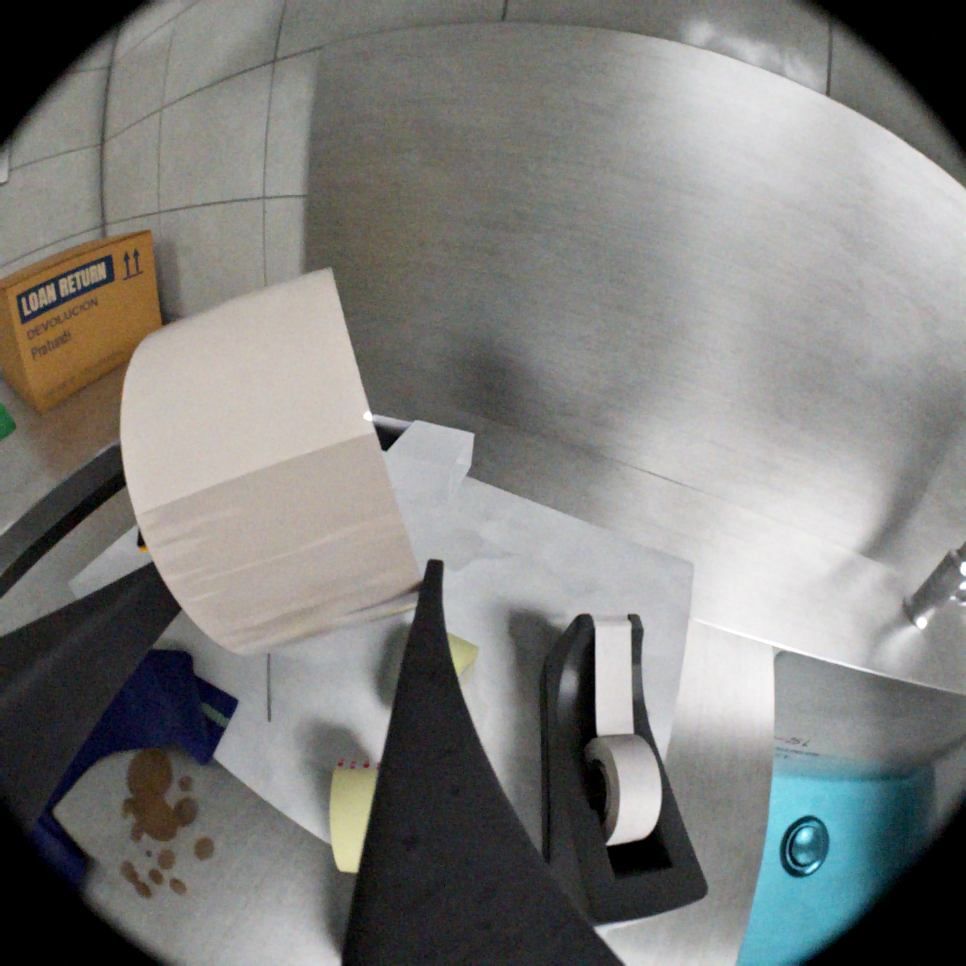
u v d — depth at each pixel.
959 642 0.251
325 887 0.128
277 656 0.226
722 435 0.377
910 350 0.242
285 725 0.193
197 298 0.567
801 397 0.321
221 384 0.066
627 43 0.208
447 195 0.349
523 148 0.300
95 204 0.514
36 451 0.320
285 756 0.179
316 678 0.220
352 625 0.093
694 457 0.401
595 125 0.267
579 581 0.305
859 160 0.181
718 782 0.186
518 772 0.192
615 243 0.322
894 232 0.198
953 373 0.222
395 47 0.264
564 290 0.364
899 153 0.152
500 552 0.319
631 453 0.428
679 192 0.275
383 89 0.297
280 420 0.067
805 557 0.352
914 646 0.257
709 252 0.293
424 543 0.316
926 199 0.160
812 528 0.380
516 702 0.226
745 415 0.356
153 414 0.062
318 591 0.077
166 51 0.299
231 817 0.144
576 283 0.356
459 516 0.344
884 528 0.336
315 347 0.070
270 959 0.085
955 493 0.269
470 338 0.427
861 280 0.239
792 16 0.127
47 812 0.090
